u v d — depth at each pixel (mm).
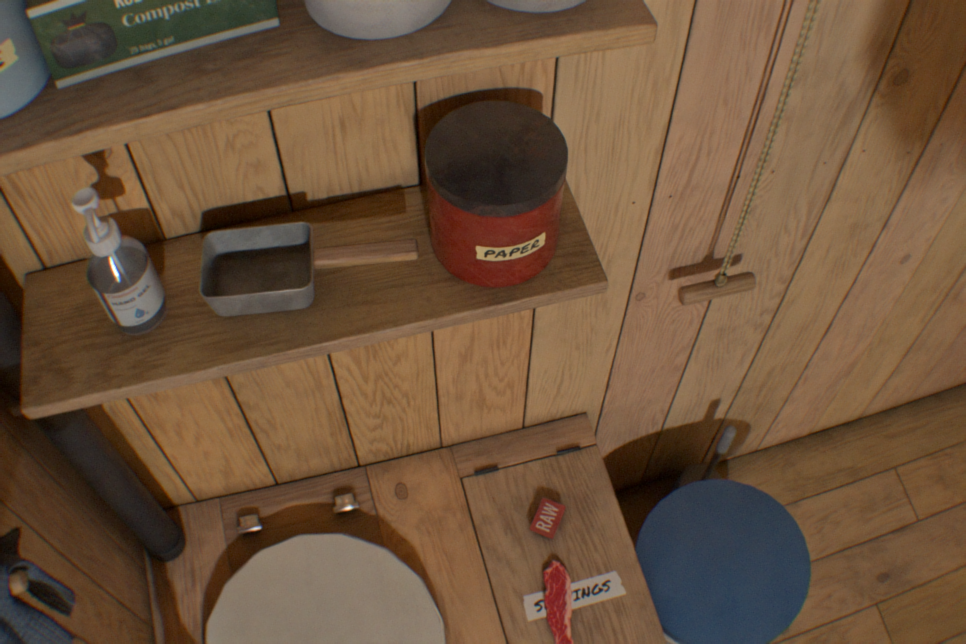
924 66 1018
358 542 1363
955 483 1930
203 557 1381
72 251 890
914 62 1007
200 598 1343
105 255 766
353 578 1331
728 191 1128
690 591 1438
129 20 568
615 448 1722
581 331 1317
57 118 572
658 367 1484
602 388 1491
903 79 1029
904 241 1371
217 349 845
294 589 1318
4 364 859
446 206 814
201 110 581
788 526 1501
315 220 932
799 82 988
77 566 1056
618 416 1601
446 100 874
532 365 1360
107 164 810
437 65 610
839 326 1561
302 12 631
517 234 824
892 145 1141
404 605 1311
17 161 562
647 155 1028
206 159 846
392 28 606
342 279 892
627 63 898
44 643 683
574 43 626
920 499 1910
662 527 1500
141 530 1265
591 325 1311
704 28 882
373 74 601
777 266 1321
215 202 898
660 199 1104
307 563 1341
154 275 824
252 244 885
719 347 1488
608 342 1367
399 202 947
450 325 883
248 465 1382
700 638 1393
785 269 1335
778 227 1232
